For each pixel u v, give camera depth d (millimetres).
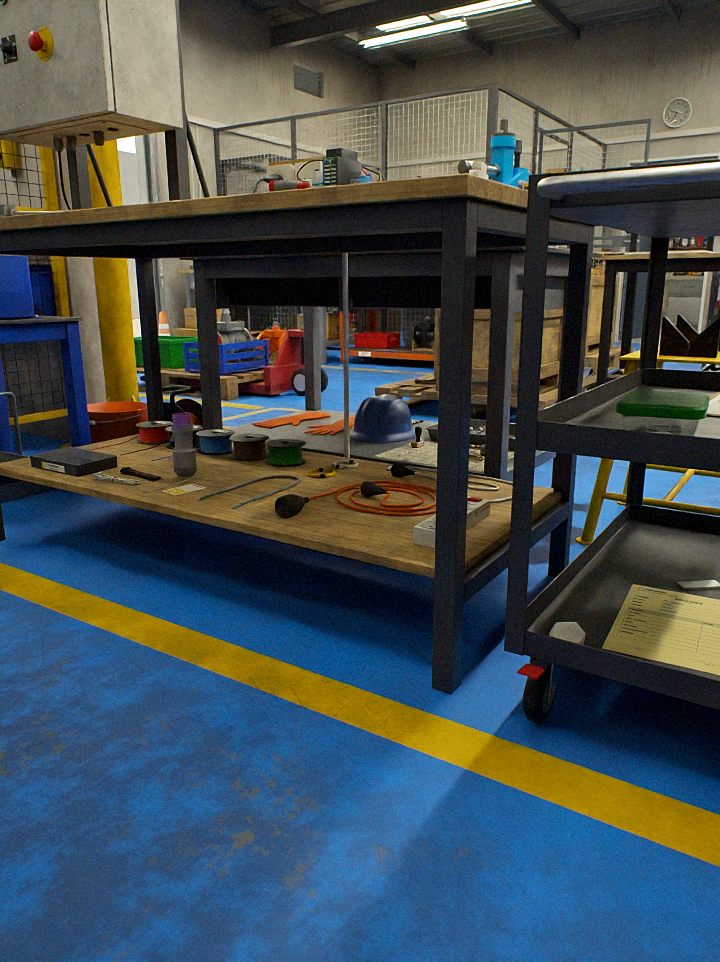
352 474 1909
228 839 950
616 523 1706
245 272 2289
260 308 8573
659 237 1609
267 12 7917
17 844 942
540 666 1160
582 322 1620
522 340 1042
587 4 7668
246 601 1664
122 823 979
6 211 1678
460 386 1138
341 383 5337
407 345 6959
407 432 2435
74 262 3127
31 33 1634
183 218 1378
